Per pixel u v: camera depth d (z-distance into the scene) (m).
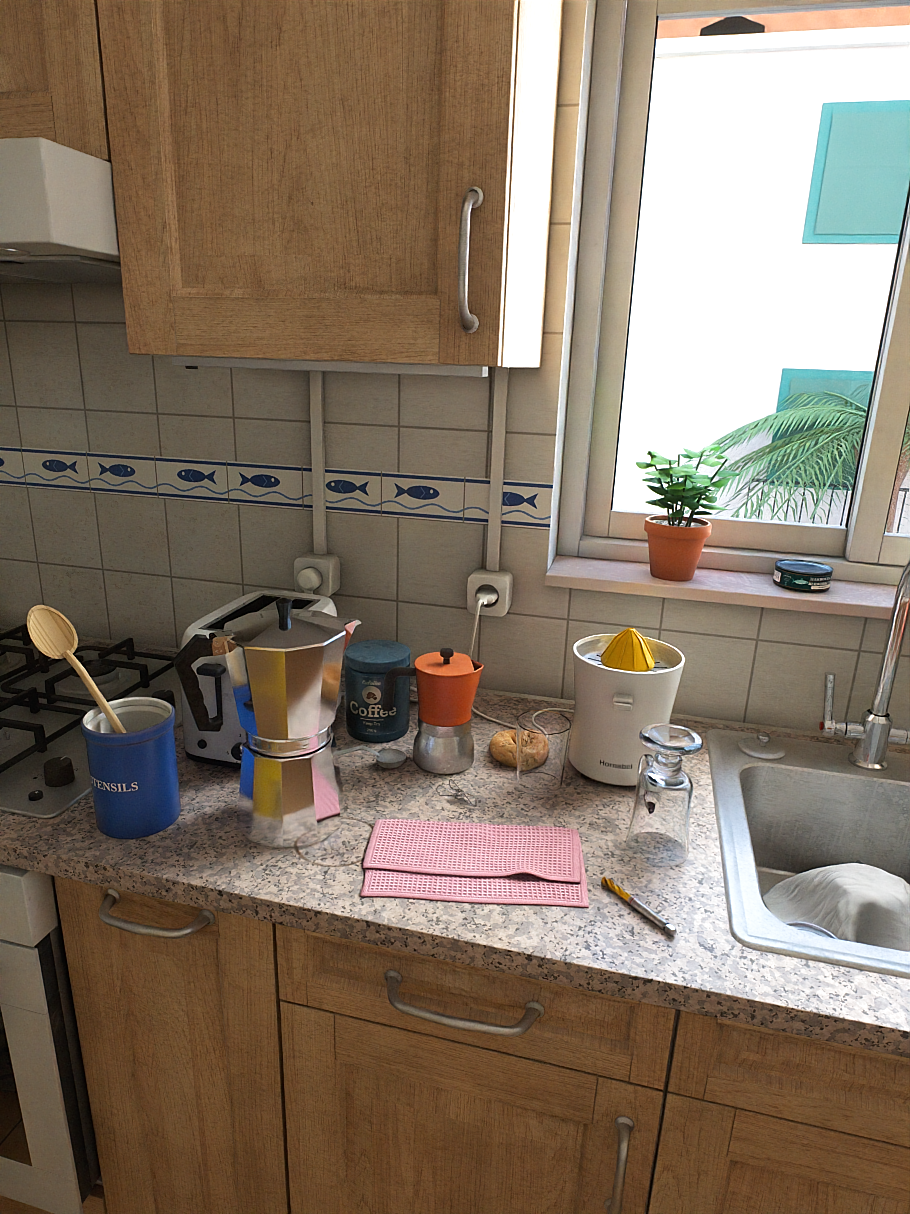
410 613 1.357
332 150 0.852
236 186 0.889
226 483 1.371
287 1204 1.028
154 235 0.929
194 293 0.940
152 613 1.492
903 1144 0.764
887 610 1.136
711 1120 0.813
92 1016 1.010
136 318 0.967
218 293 0.933
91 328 1.348
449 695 1.049
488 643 1.337
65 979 1.028
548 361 1.176
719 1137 0.817
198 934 0.920
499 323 0.861
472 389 1.216
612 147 1.182
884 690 1.106
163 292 0.948
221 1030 0.969
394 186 0.847
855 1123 0.770
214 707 1.050
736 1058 0.786
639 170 1.199
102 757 0.884
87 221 0.894
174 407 1.353
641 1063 0.813
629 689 1.005
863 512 1.234
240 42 0.843
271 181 0.878
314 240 0.886
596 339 1.263
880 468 1.209
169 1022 0.978
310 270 0.900
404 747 1.159
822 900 1.007
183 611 1.473
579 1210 0.899
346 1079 0.940
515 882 0.864
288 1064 0.945
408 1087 0.916
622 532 1.370
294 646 0.835
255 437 1.331
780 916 1.040
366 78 0.822
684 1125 0.823
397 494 1.298
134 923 0.883
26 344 1.389
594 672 1.020
